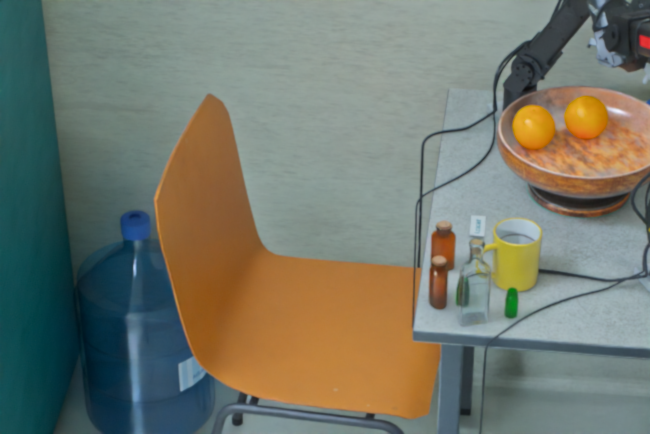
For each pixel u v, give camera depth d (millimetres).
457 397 3152
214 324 3396
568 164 3239
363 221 3850
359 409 3292
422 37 3566
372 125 3700
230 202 3493
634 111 3337
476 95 3556
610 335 3012
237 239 3529
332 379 3368
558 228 3233
